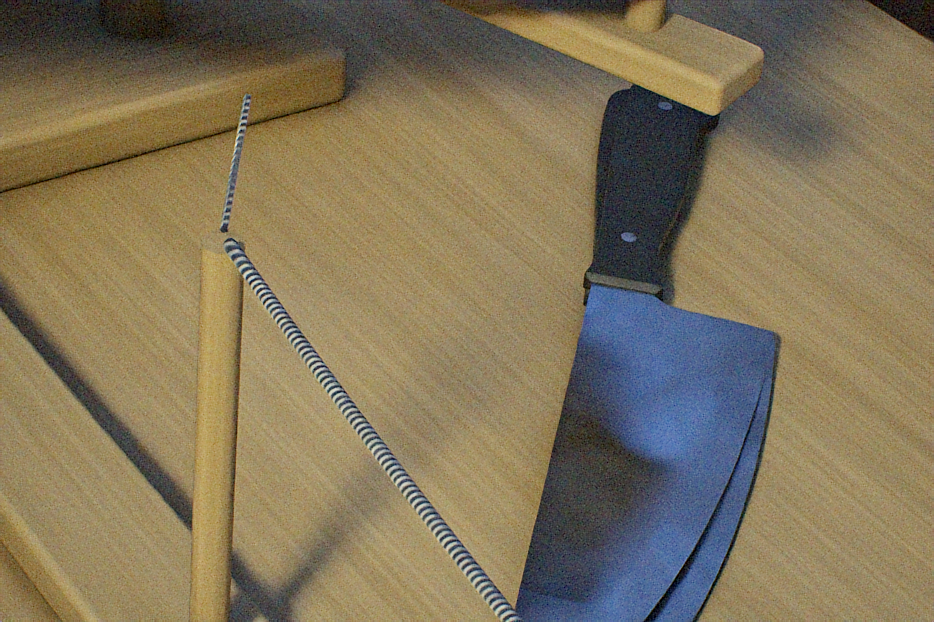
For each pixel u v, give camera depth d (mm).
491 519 640
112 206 749
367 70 841
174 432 657
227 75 785
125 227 740
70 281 712
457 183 783
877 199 803
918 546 650
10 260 718
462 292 730
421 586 615
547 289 736
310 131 801
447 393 686
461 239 755
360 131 805
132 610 574
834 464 677
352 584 612
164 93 771
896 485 672
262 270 728
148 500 609
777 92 859
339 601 606
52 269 717
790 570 636
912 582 637
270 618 598
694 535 630
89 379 673
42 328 691
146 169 770
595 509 633
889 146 835
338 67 809
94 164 764
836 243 777
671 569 618
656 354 696
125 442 651
